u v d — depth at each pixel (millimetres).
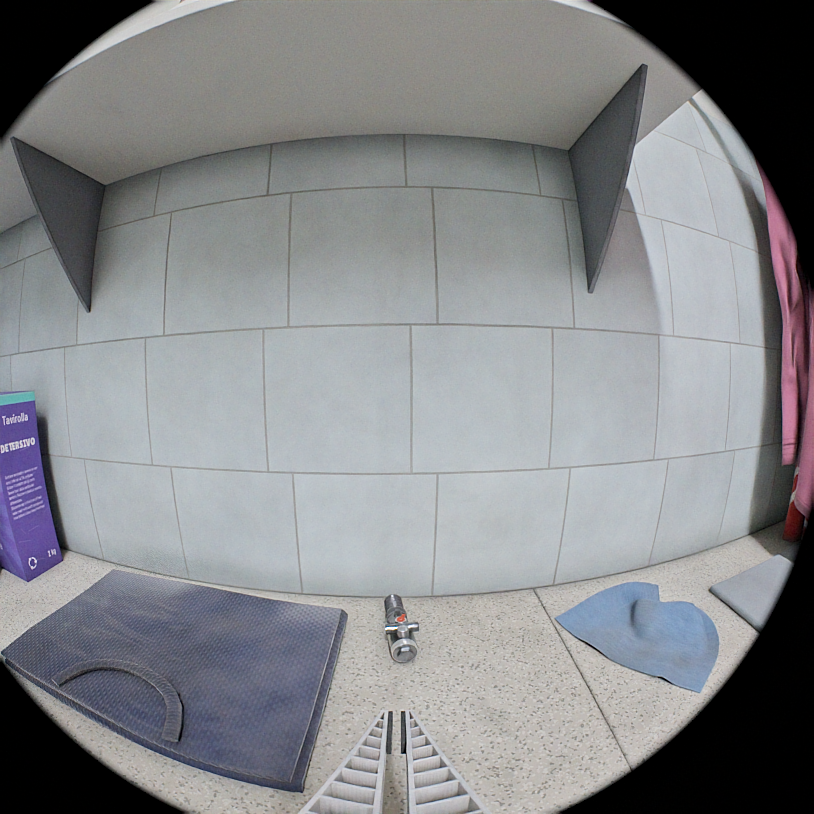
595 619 335
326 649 310
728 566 347
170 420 428
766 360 380
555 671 271
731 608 262
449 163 388
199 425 427
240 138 370
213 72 239
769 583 257
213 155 398
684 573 372
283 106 316
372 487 423
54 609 307
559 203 385
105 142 302
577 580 423
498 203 389
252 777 159
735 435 395
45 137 241
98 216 407
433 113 337
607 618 331
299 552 435
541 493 415
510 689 260
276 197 400
